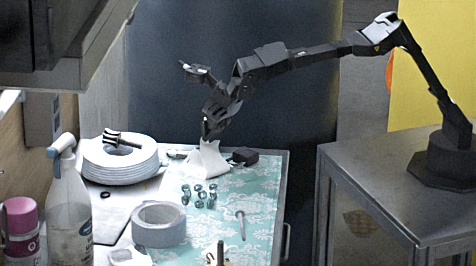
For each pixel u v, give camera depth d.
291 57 2.172
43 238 2.005
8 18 1.279
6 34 1.287
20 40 1.288
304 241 2.850
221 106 2.217
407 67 3.844
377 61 5.353
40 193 2.090
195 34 2.564
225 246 1.962
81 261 1.853
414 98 3.813
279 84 2.621
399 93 3.925
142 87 2.737
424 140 2.545
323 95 2.741
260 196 2.165
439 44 3.602
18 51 1.294
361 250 3.638
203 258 1.940
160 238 1.960
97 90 3.687
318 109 2.737
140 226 1.963
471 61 3.410
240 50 2.563
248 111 2.623
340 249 3.643
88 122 3.562
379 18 2.247
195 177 2.242
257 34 2.553
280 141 2.682
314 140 2.758
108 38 1.584
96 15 1.522
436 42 3.621
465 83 3.458
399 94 3.925
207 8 2.539
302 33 2.605
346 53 2.197
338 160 2.439
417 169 2.380
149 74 2.694
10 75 1.441
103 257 1.943
